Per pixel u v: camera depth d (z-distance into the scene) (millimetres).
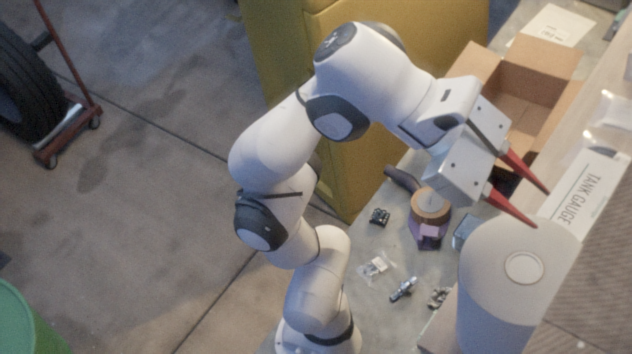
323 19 2279
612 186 1299
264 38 2770
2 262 3301
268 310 2969
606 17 2444
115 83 3938
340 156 2781
